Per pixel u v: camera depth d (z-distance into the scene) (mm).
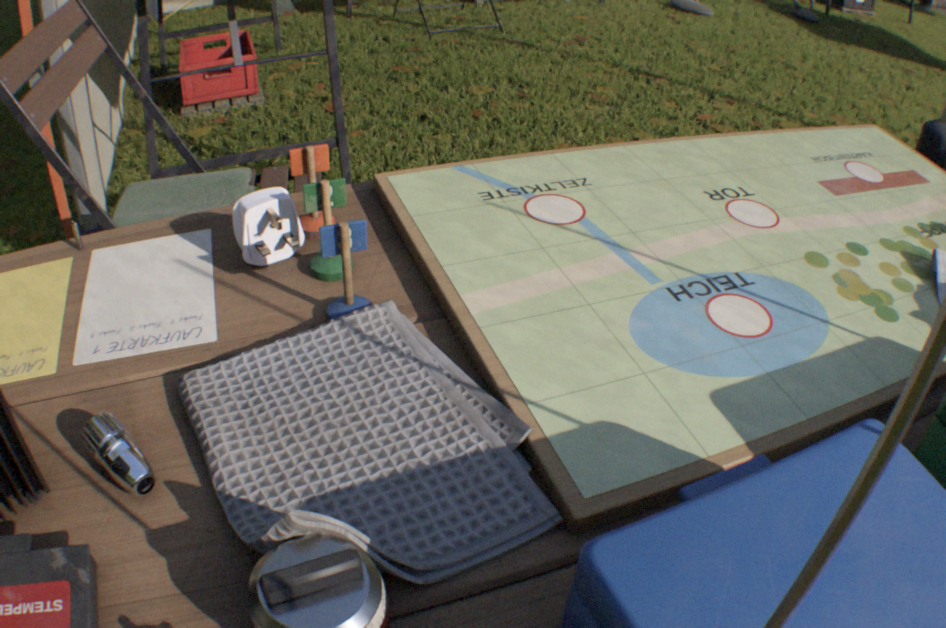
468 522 366
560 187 625
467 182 626
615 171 655
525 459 408
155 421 416
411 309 511
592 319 484
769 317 492
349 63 3130
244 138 2510
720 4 4558
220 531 358
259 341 478
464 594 340
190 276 533
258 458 387
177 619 314
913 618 228
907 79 3661
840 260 558
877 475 111
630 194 622
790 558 256
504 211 589
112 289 517
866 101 3161
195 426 401
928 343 96
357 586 297
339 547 312
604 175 648
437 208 590
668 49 3486
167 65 3146
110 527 352
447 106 2762
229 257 555
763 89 3167
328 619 283
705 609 240
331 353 457
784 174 677
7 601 288
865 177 692
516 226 572
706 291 514
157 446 400
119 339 472
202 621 315
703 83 3149
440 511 369
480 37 3443
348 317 476
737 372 446
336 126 2022
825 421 413
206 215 605
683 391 432
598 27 3703
